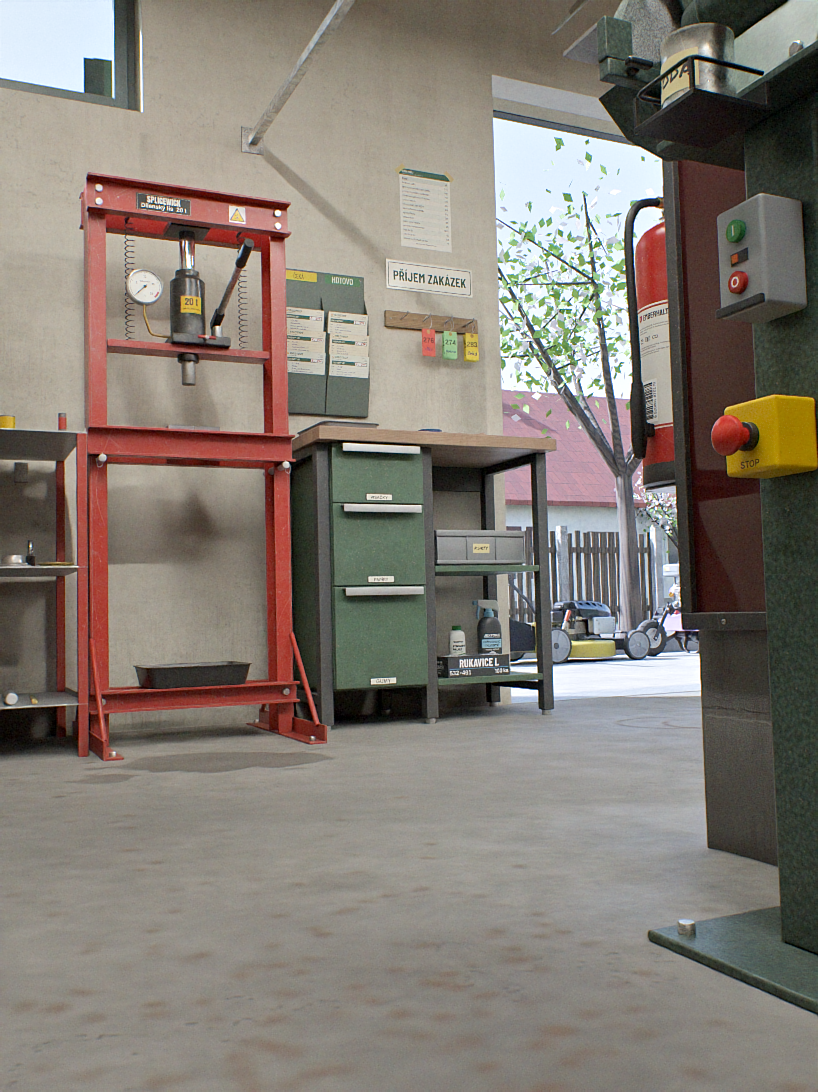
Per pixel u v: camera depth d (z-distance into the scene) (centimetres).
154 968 106.1
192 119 355.3
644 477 167.1
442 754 259.5
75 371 333.3
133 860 153.9
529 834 164.8
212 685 297.8
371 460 325.8
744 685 145.9
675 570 737.5
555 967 103.0
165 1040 88.0
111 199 299.1
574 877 137.8
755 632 143.9
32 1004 96.7
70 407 331.9
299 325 361.1
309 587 338.4
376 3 388.0
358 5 384.8
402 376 381.9
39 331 329.5
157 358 344.6
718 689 150.6
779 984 94.0
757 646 143.6
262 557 354.9
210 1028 90.3
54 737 319.7
